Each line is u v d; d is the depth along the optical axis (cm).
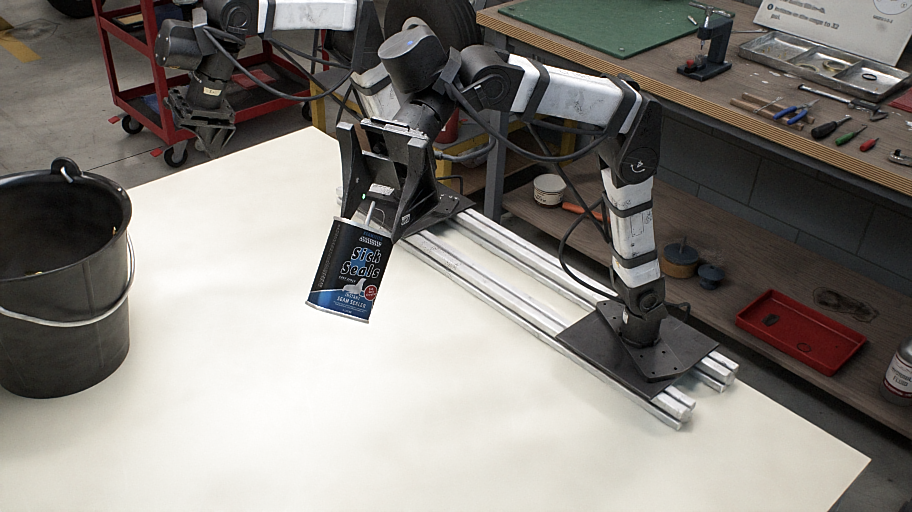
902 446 237.0
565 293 156.3
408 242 167.2
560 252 131.9
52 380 128.6
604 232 127.9
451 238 171.8
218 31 126.5
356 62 143.8
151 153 342.3
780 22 248.8
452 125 288.3
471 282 155.4
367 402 133.0
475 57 102.2
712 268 256.7
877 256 273.3
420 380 137.5
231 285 156.5
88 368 130.8
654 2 265.2
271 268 161.3
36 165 349.2
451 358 142.1
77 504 115.2
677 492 120.5
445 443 126.6
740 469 124.3
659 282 129.6
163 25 127.0
